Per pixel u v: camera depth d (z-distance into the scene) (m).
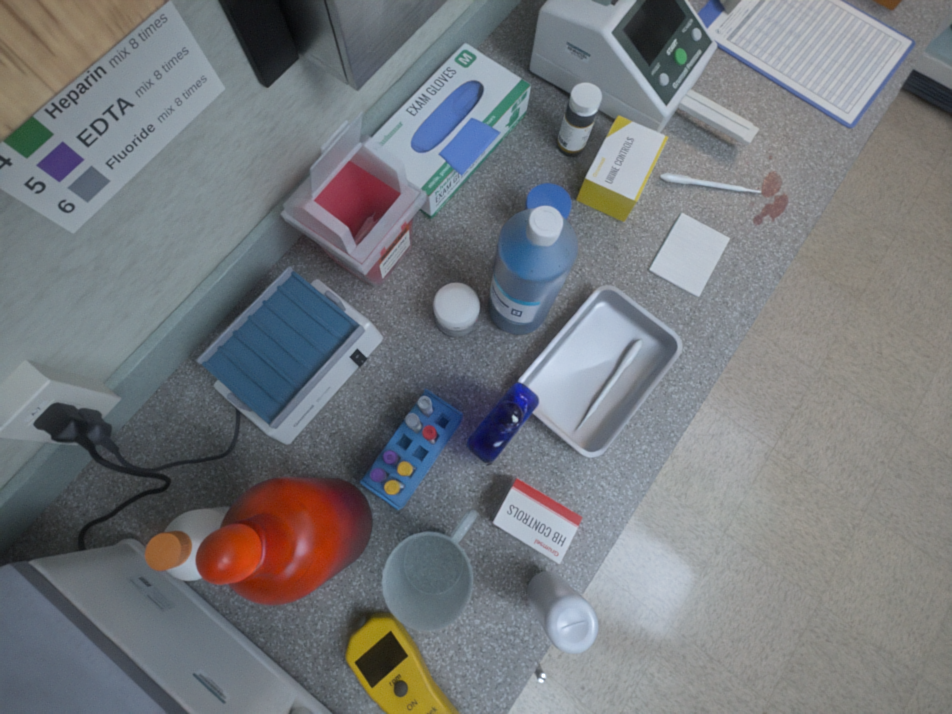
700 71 0.785
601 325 0.733
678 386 0.711
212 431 0.688
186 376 0.708
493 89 0.766
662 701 1.396
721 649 1.432
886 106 0.843
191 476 0.671
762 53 0.865
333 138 0.719
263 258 0.721
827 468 1.571
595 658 1.423
